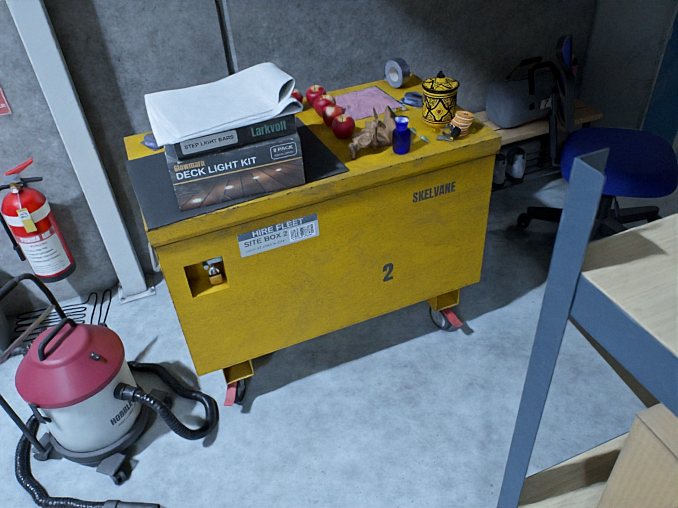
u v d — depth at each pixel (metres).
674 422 0.580
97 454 1.909
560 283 0.538
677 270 0.505
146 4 2.096
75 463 2.002
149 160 1.831
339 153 1.803
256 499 1.860
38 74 1.984
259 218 1.669
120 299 2.623
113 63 2.167
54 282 2.597
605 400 2.071
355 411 2.099
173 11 2.143
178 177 1.528
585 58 3.022
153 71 2.238
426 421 2.048
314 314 1.985
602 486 0.791
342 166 1.730
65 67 2.011
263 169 1.594
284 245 1.762
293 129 1.581
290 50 2.398
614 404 2.056
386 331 2.398
